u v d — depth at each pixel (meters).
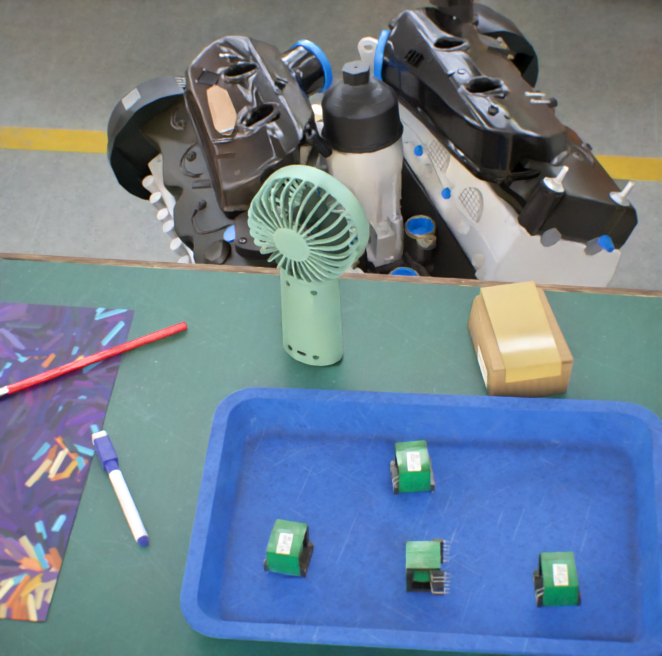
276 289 1.490
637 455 1.320
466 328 1.445
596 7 3.071
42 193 2.753
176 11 3.118
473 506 1.302
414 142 1.997
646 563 1.241
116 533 1.300
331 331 1.392
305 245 1.308
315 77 1.928
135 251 2.641
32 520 1.310
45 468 1.348
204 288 1.495
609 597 1.235
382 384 1.402
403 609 1.235
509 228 1.820
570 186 1.811
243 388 1.405
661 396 1.379
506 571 1.256
